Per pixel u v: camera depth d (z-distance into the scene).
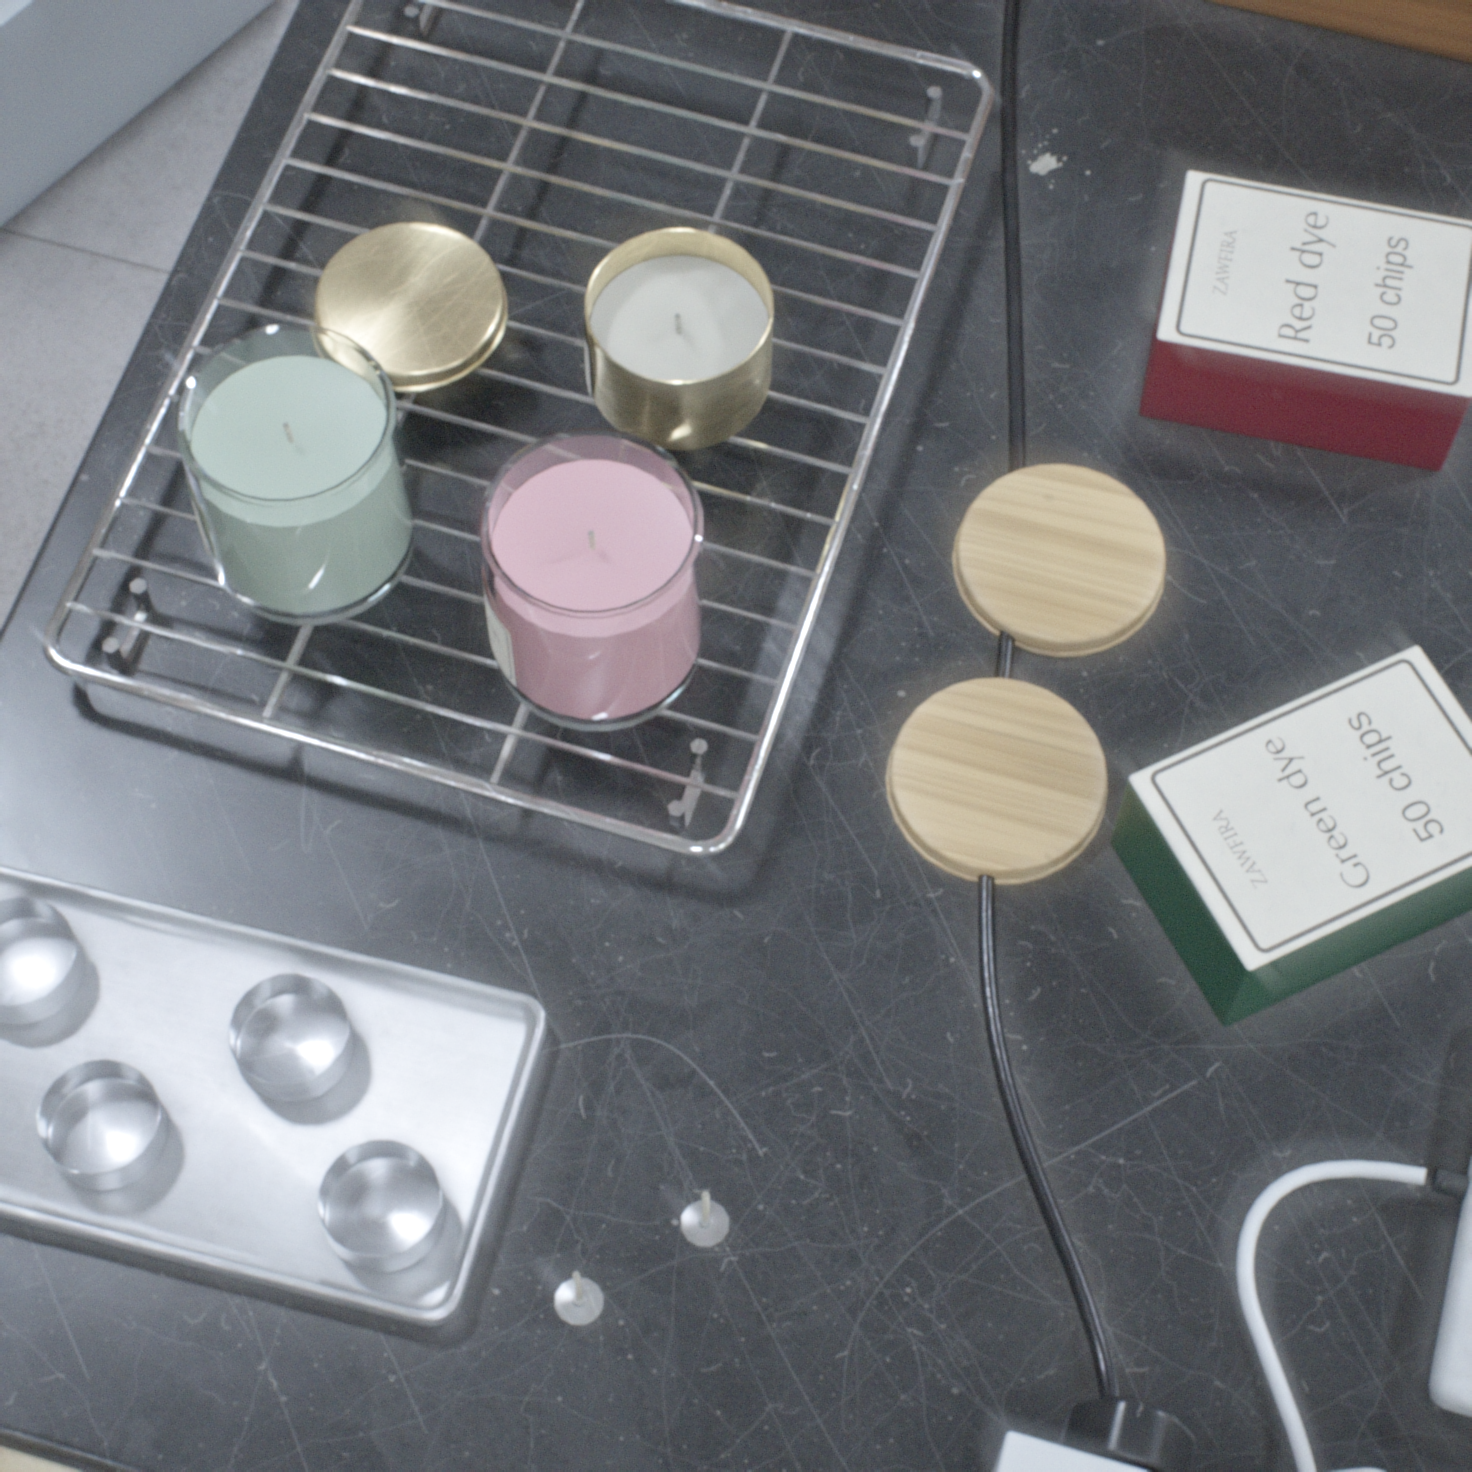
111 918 0.958
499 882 0.971
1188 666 1.014
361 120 1.118
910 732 0.988
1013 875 0.970
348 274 1.042
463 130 1.117
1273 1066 0.946
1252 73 1.136
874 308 1.082
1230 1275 0.913
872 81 1.131
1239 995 0.926
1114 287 1.088
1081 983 0.958
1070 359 1.073
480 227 1.070
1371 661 1.016
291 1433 0.885
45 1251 0.910
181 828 0.978
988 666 1.012
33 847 0.974
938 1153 0.930
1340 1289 0.912
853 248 1.094
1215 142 1.120
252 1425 0.886
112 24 2.172
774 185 1.077
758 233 1.067
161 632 0.986
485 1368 0.896
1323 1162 0.931
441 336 1.031
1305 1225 0.921
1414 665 0.958
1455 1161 0.932
